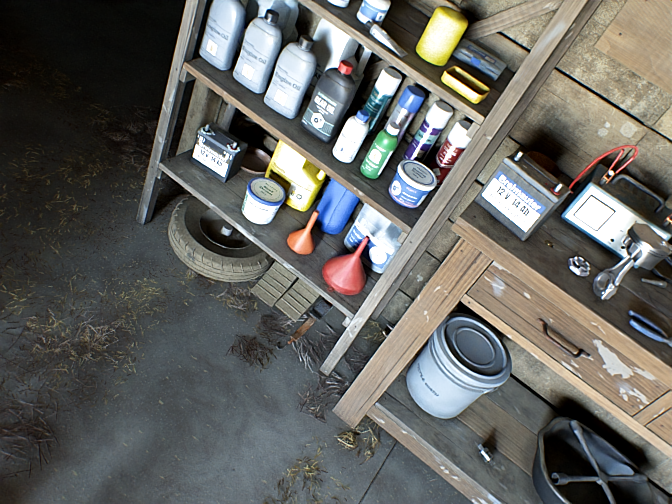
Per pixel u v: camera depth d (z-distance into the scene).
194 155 1.976
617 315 1.260
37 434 1.485
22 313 1.699
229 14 1.630
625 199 1.396
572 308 1.250
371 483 1.759
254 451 1.678
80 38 2.807
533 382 2.051
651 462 1.952
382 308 2.194
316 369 1.969
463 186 1.814
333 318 2.165
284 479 1.654
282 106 1.674
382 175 1.679
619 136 1.572
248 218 1.899
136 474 1.509
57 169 2.150
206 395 1.743
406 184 1.560
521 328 1.391
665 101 1.482
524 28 1.574
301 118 1.726
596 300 1.270
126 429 1.580
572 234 1.441
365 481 1.749
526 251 1.300
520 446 1.854
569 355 1.310
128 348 1.752
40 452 1.458
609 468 1.886
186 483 1.542
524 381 2.068
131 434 1.576
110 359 1.704
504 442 1.839
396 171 1.726
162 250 2.073
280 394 1.845
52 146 2.223
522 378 2.067
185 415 1.673
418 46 1.421
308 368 1.959
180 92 1.778
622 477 1.772
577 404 1.999
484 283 1.389
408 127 1.870
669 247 1.188
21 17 2.737
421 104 1.814
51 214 1.993
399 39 1.459
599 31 1.489
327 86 1.582
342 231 2.054
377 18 1.430
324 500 1.657
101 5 3.100
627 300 1.321
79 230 1.992
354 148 1.613
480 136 1.343
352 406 1.817
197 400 1.720
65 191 2.090
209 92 2.208
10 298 1.716
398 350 1.619
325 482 1.697
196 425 1.665
